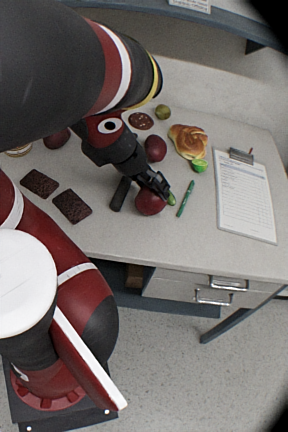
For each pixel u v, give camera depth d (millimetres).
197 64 740
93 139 531
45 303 197
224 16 478
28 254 215
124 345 1359
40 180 851
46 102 132
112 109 259
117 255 698
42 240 477
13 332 193
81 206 779
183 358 1233
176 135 803
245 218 644
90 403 646
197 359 1205
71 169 861
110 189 797
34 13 111
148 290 853
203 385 1120
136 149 557
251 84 678
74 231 756
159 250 676
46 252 216
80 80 140
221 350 1181
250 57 598
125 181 760
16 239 224
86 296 421
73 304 418
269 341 1086
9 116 127
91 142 546
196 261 635
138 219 732
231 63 663
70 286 429
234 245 623
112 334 415
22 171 895
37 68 117
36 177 860
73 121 173
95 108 195
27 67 114
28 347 242
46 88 126
